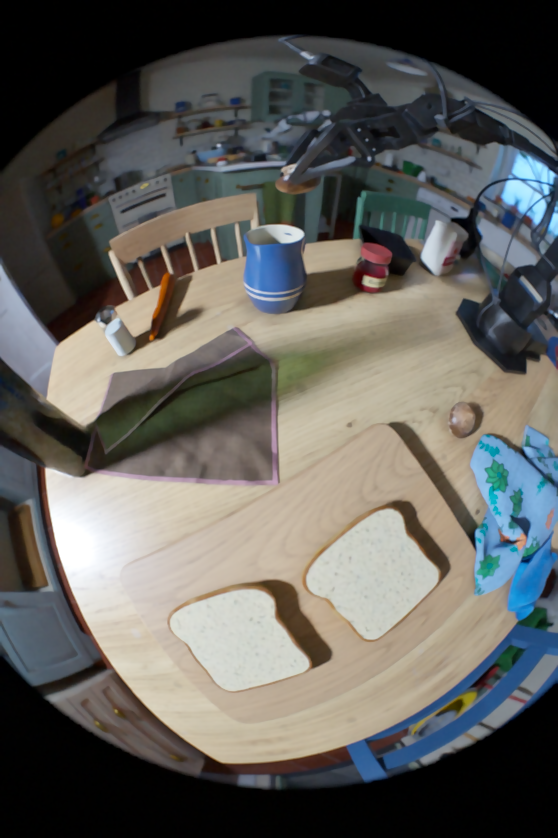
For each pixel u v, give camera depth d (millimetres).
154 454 237
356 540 179
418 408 278
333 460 224
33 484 755
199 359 294
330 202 2108
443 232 349
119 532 195
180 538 202
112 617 143
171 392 263
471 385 301
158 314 316
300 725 89
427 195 1292
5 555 389
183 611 142
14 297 477
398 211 613
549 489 178
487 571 154
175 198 1379
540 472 212
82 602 141
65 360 300
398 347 323
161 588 158
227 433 254
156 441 244
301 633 148
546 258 167
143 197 1185
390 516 189
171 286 351
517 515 183
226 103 748
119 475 223
